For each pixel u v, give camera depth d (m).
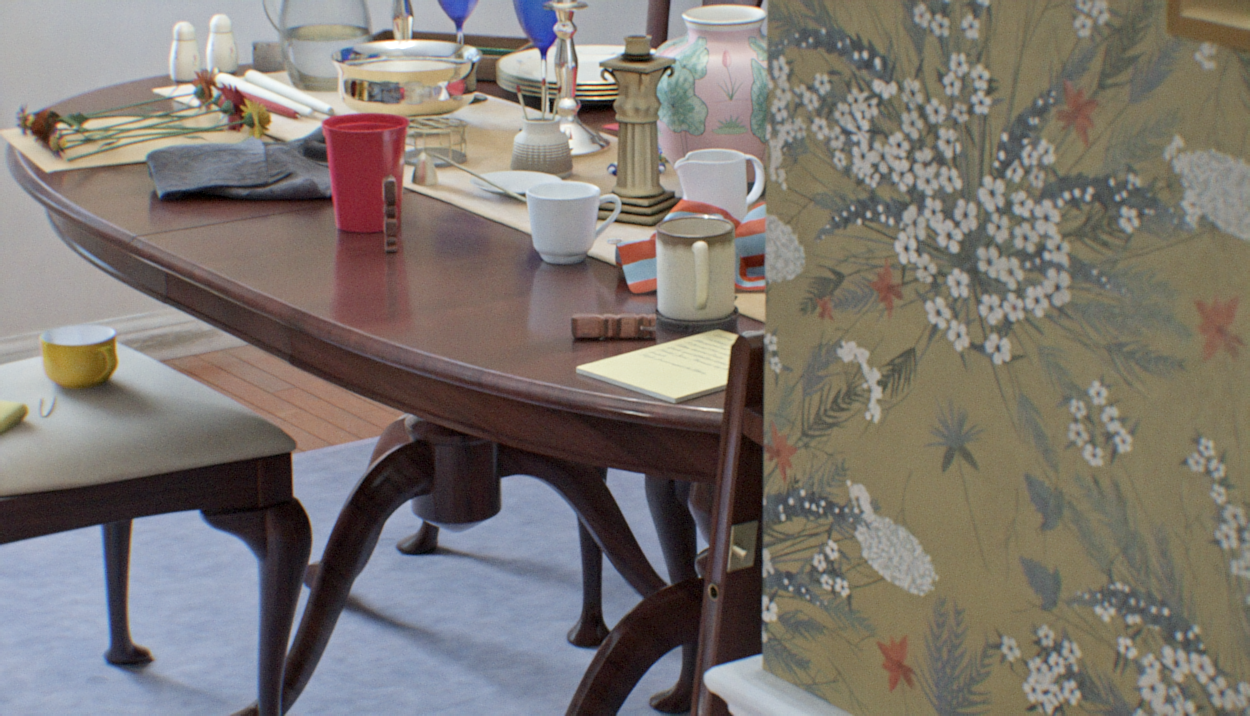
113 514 3.995
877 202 2.012
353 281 3.668
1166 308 1.814
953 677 2.030
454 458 4.369
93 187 4.105
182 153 4.099
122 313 5.971
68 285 5.895
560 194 3.770
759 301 3.569
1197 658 1.842
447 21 6.224
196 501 4.044
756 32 3.979
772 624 2.183
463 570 4.926
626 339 3.440
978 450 1.972
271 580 4.113
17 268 5.829
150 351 6.008
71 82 5.803
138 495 4.005
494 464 4.405
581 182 3.766
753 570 2.294
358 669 4.547
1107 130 1.830
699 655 2.324
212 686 4.490
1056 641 1.942
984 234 1.933
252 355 6.053
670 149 3.996
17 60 5.733
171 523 5.135
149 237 3.864
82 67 5.808
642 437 3.286
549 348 3.409
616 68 3.873
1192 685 1.849
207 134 4.370
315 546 5.030
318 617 4.295
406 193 4.070
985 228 1.932
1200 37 1.722
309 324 3.527
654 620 3.834
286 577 4.111
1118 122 1.821
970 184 1.936
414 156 4.215
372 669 4.547
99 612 4.763
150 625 4.712
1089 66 1.833
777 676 2.189
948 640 2.028
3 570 4.934
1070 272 1.876
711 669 2.209
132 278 3.986
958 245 1.955
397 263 3.745
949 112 1.941
